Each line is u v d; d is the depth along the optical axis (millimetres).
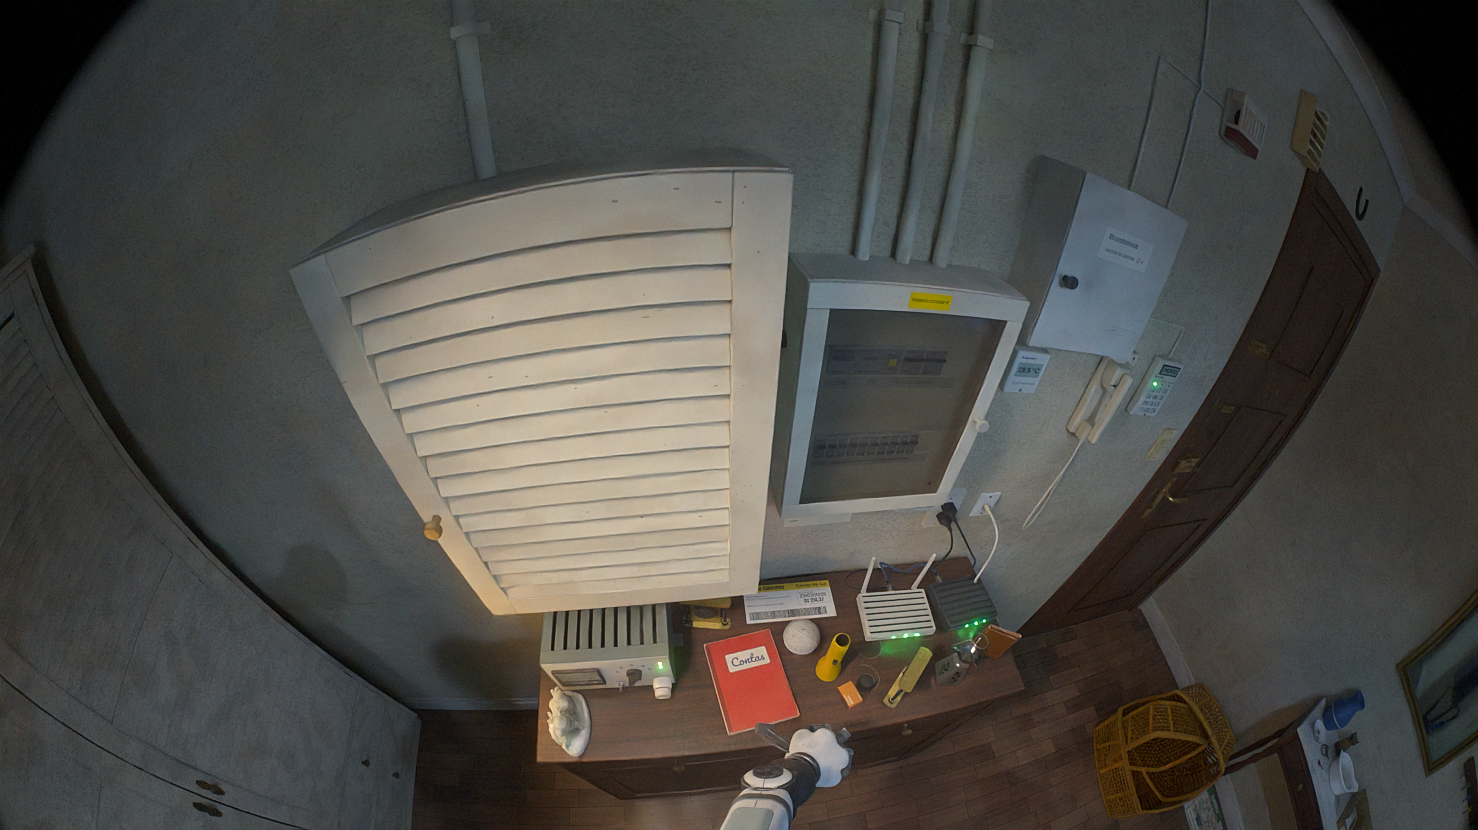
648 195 298
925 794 1509
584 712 881
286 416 574
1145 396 762
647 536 632
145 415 436
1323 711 733
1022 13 259
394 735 1390
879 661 986
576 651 837
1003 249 546
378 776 1226
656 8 284
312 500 731
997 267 570
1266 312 575
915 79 360
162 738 428
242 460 608
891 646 1009
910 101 384
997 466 929
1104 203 393
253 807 637
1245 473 1113
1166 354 698
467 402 427
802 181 470
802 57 344
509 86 325
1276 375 736
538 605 723
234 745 653
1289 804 805
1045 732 1624
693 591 742
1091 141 389
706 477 559
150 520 494
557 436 471
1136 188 433
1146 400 772
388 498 771
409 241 281
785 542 1045
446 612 1109
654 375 443
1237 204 394
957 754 1602
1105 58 277
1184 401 811
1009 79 342
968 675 956
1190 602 1644
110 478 371
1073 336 565
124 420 412
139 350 343
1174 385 768
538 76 325
